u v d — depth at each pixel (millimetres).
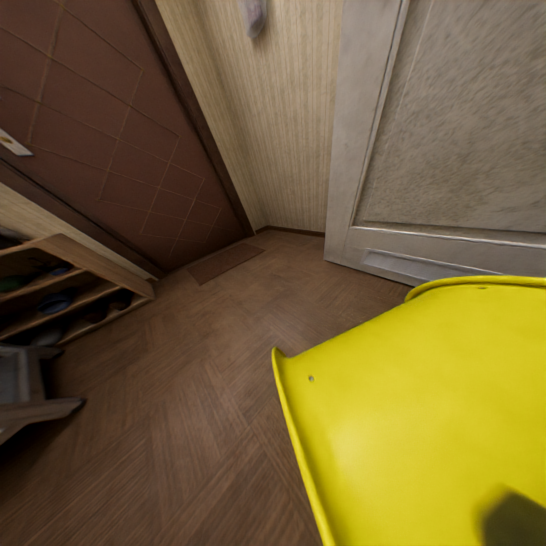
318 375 169
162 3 568
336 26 448
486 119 251
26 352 545
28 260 645
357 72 305
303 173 862
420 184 362
